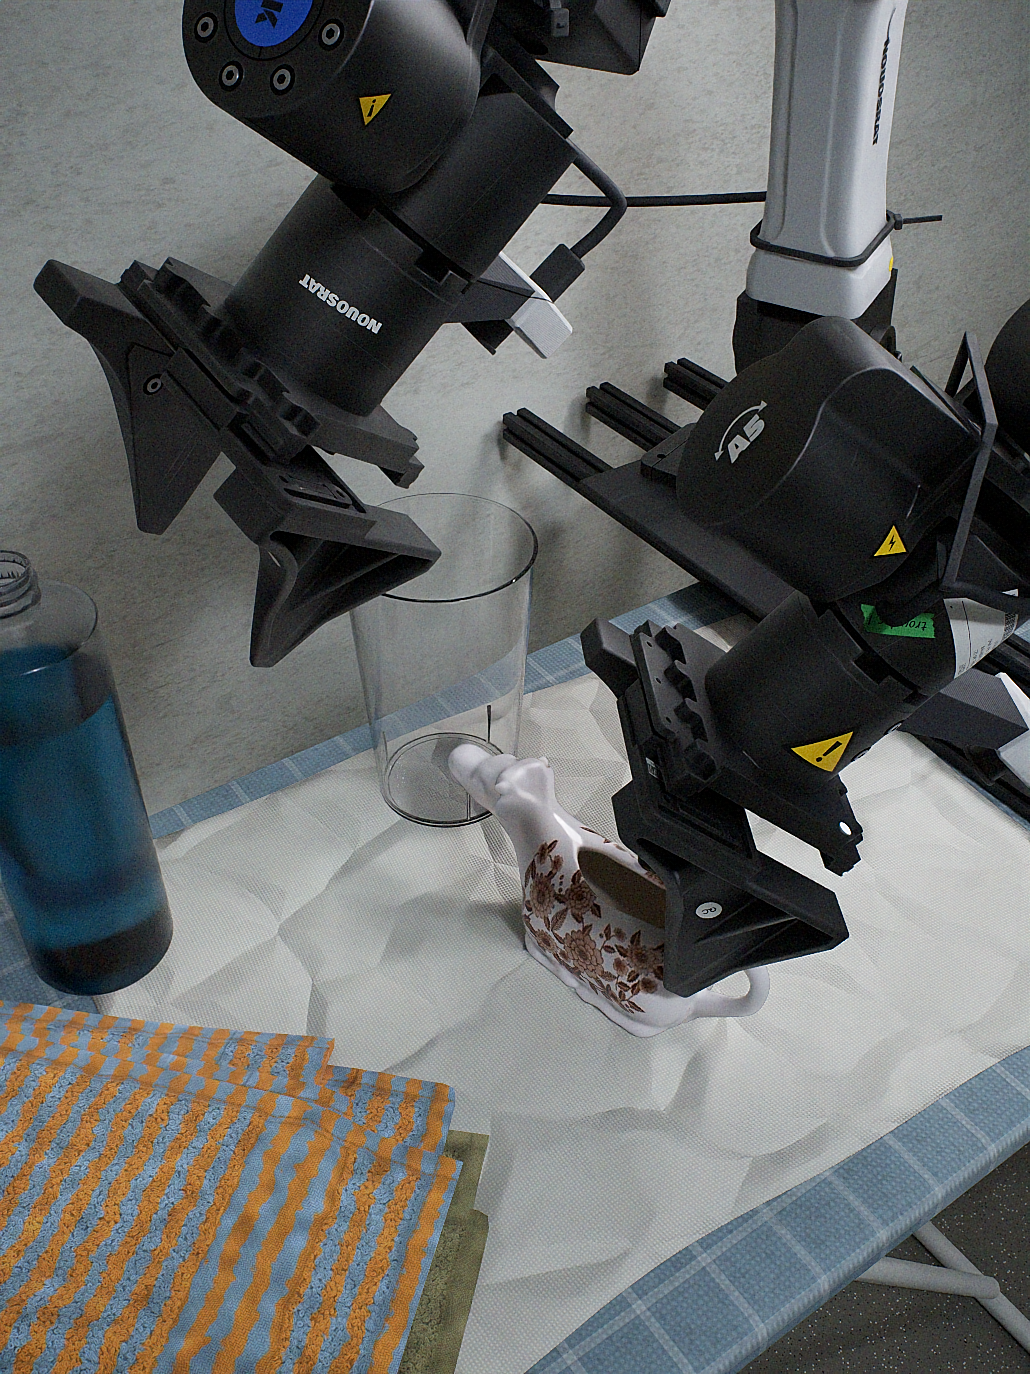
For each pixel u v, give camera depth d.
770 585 0.755
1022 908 0.601
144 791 0.933
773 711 0.438
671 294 0.978
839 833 0.455
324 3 0.311
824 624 0.427
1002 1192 1.467
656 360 1.004
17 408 0.735
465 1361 0.444
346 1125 0.487
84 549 0.805
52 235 0.698
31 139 0.667
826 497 0.372
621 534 1.085
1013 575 0.400
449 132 0.351
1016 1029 0.549
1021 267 1.214
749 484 0.376
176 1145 0.473
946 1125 0.515
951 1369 1.318
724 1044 0.543
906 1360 1.325
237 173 0.738
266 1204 0.455
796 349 0.385
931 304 1.165
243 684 0.934
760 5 0.887
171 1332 0.421
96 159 0.690
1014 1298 1.374
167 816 0.646
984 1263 1.403
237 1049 0.528
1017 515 0.417
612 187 0.471
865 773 0.671
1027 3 1.036
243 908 0.600
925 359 1.202
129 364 0.431
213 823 0.641
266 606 0.439
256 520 0.371
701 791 0.450
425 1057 0.538
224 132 0.722
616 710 0.708
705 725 0.439
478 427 0.937
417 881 0.613
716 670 0.460
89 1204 0.456
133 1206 0.456
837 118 0.622
